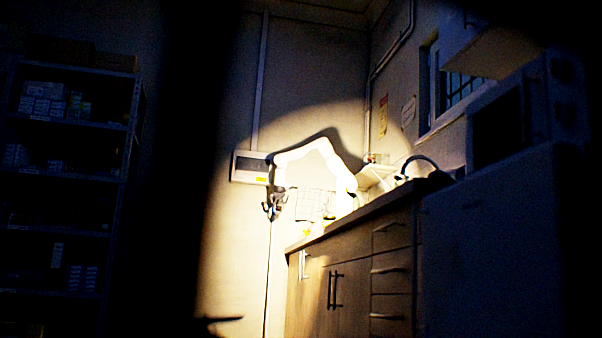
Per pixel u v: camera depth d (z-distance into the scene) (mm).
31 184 3258
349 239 2098
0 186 3235
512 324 909
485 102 1302
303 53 3901
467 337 1054
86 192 3336
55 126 3174
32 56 3099
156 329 158
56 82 3372
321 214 3532
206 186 173
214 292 3356
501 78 1999
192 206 170
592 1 283
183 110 176
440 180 1419
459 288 1110
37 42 3126
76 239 3237
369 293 1779
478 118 1344
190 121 176
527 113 1132
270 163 3561
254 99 3731
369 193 3598
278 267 3481
